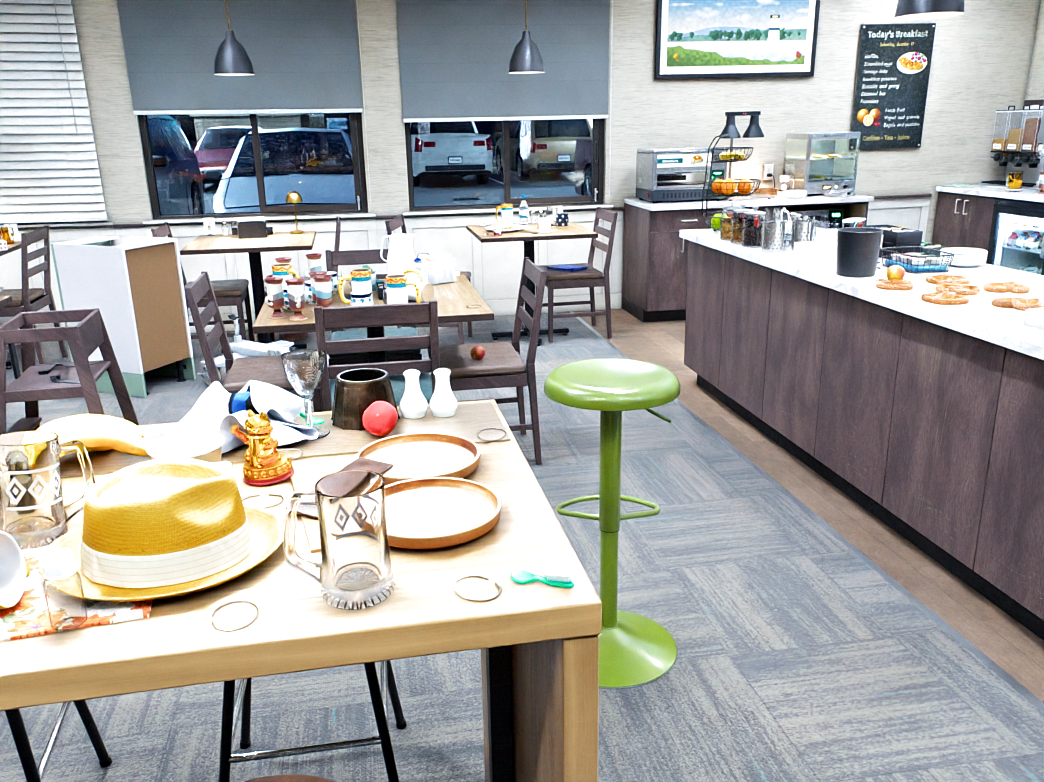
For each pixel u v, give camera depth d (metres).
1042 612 2.451
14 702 0.930
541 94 6.406
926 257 3.450
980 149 7.170
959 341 2.698
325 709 2.290
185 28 5.882
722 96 6.668
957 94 7.001
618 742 2.148
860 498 3.410
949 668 2.416
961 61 6.929
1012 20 6.909
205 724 2.247
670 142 6.696
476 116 6.368
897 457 3.052
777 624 2.629
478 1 6.158
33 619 1.009
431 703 2.303
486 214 6.601
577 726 1.074
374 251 4.354
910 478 2.988
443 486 1.323
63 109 5.865
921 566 2.952
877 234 3.276
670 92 6.589
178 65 5.934
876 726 2.193
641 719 2.228
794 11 6.557
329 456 1.487
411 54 6.174
